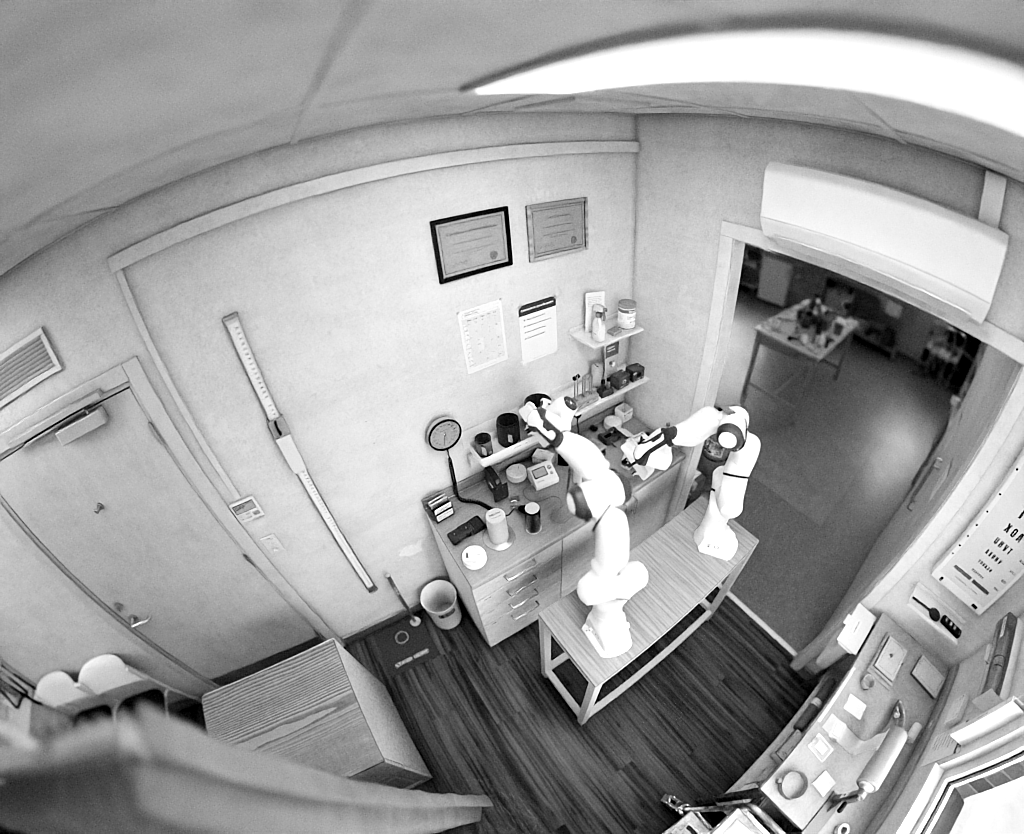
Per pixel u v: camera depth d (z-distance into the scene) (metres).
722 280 1.552
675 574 1.609
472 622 2.378
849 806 0.641
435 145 1.232
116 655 1.359
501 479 2.153
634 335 2.209
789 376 4.171
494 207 1.467
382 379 1.582
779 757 1.172
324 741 1.190
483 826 1.379
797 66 0.304
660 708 1.794
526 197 1.512
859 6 0.126
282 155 1.000
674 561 1.662
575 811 1.408
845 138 0.848
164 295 0.991
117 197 0.637
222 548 1.514
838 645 1.201
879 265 0.832
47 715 1.032
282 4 0.163
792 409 3.474
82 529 1.079
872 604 1.248
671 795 1.314
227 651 1.786
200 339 1.124
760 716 1.610
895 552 1.317
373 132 1.107
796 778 0.809
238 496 1.439
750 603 2.196
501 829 1.362
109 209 0.712
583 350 2.106
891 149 0.729
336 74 0.371
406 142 1.179
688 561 1.650
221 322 1.142
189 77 0.220
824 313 3.161
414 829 0.768
